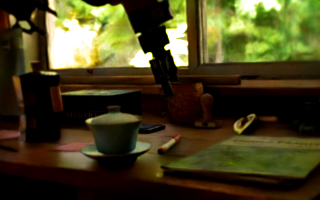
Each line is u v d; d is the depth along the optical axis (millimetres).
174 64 1346
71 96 1382
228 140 957
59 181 885
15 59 1472
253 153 836
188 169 760
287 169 722
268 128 1157
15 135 1231
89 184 842
